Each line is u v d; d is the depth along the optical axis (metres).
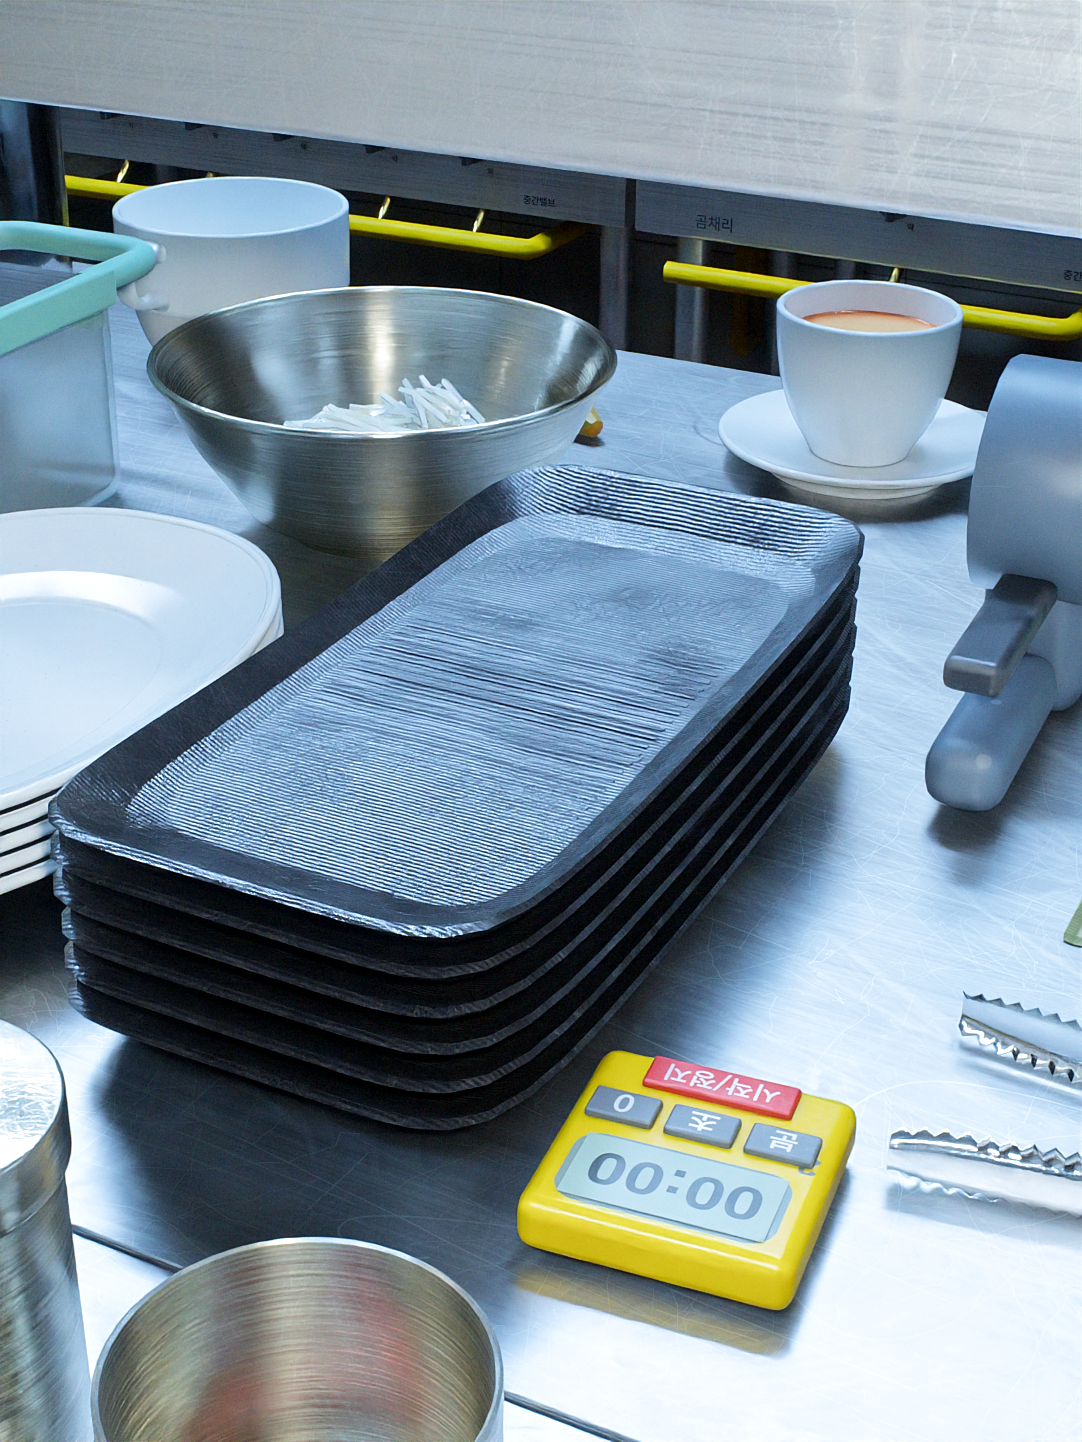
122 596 0.784
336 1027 0.537
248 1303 0.434
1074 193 0.309
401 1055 0.566
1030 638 0.714
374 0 0.347
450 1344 0.427
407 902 0.550
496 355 0.985
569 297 3.098
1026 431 0.726
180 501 0.962
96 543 0.806
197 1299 0.426
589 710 0.648
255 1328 0.438
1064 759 0.757
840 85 0.318
